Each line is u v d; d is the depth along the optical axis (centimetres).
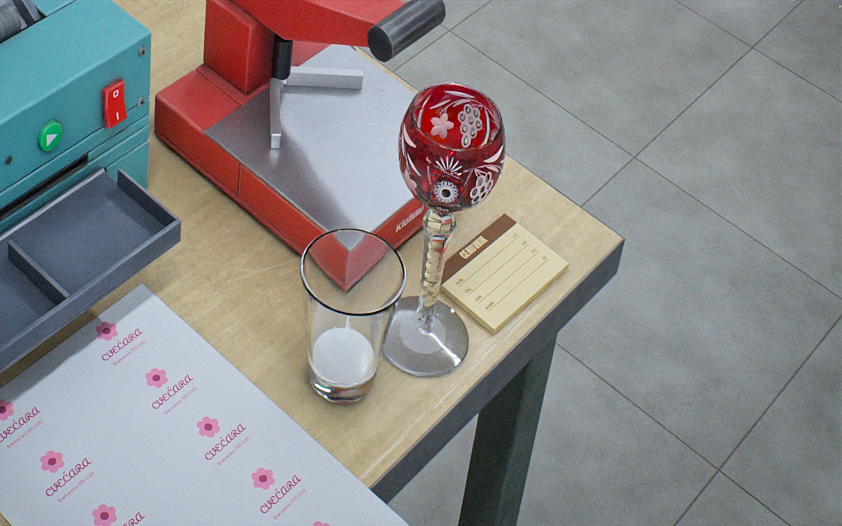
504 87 298.7
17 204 122.9
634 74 306.1
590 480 232.6
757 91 306.4
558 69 304.7
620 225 274.0
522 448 150.2
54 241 121.8
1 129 117.0
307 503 114.5
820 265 272.0
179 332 125.2
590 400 243.9
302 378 123.2
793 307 263.8
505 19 314.8
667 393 246.7
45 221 123.2
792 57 315.9
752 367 252.7
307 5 131.3
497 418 148.0
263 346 125.2
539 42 310.4
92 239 122.4
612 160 286.5
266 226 134.2
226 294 128.9
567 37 312.6
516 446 148.5
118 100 126.0
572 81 302.4
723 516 230.4
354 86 141.8
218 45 140.2
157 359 122.9
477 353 127.1
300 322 127.5
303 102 139.8
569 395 244.2
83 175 127.3
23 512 111.3
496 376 127.4
